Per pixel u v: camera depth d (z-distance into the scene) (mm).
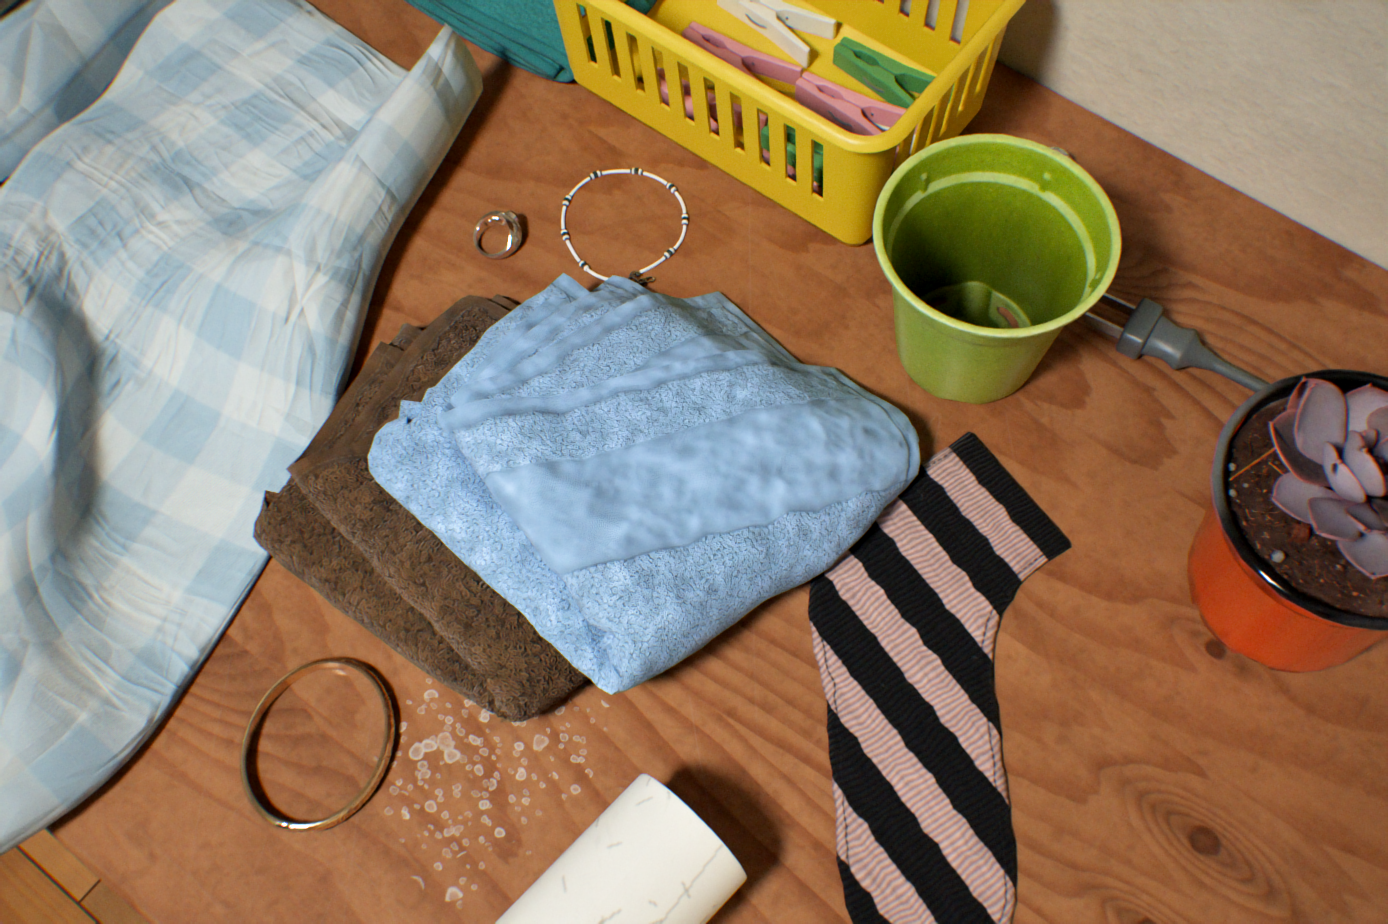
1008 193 615
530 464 554
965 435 631
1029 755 571
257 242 643
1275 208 685
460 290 675
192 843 566
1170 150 700
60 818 572
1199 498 617
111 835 569
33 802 553
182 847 566
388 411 621
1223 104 658
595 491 555
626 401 575
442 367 629
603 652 560
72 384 635
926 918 542
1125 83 686
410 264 683
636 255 681
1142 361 647
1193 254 671
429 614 569
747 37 733
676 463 567
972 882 547
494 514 570
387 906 553
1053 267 624
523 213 693
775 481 573
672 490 563
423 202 698
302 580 614
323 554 594
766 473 573
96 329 660
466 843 563
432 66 671
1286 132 646
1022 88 717
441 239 688
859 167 615
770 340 651
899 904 544
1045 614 597
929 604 596
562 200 696
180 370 647
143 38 741
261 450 635
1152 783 565
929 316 562
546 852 560
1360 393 507
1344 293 659
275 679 595
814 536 578
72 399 634
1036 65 715
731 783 570
